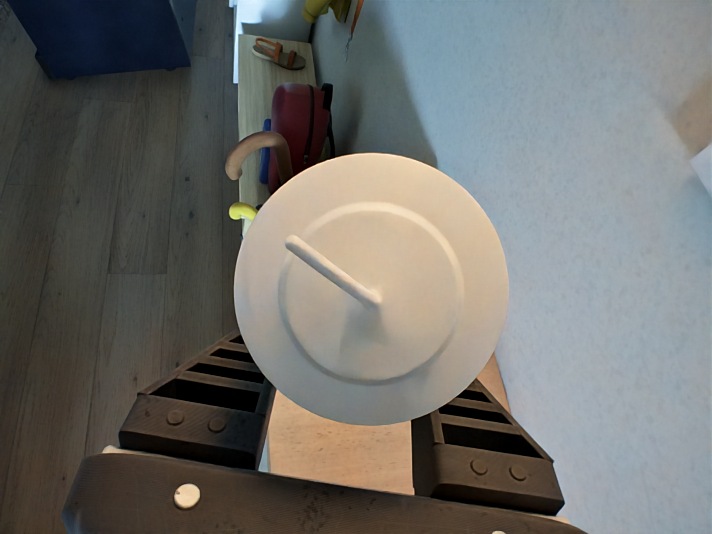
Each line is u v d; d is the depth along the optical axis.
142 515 0.098
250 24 1.719
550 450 0.500
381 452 0.505
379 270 0.088
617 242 0.419
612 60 0.423
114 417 1.227
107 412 1.229
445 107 0.742
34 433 1.163
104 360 1.291
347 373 0.092
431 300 0.089
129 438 0.118
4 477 1.102
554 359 0.497
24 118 1.611
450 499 0.124
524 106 0.549
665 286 0.372
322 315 0.090
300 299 0.090
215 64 1.972
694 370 0.347
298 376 0.095
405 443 0.517
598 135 0.440
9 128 1.576
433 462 0.127
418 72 0.844
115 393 1.256
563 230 0.486
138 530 0.096
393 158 0.092
